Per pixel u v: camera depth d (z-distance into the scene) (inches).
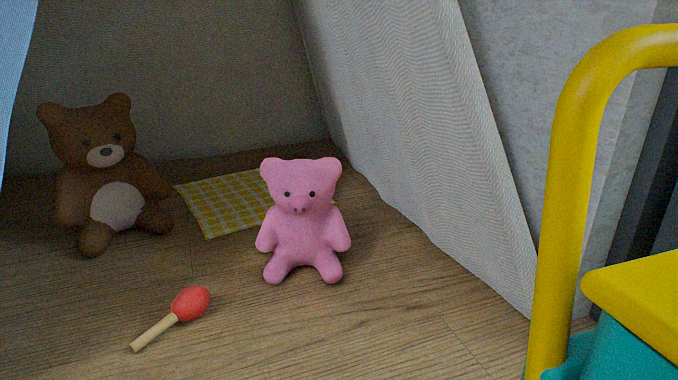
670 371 7.64
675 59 9.24
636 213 18.61
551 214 9.75
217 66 35.66
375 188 36.02
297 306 22.68
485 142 17.22
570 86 8.99
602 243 19.85
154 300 23.14
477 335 20.75
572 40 18.46
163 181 29.40
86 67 32.38
